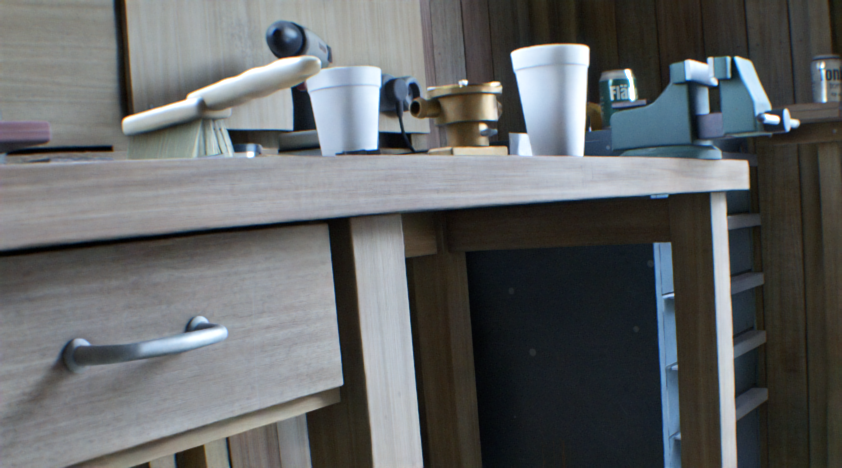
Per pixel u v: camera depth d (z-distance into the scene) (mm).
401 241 861
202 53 1396
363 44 1702
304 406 804
